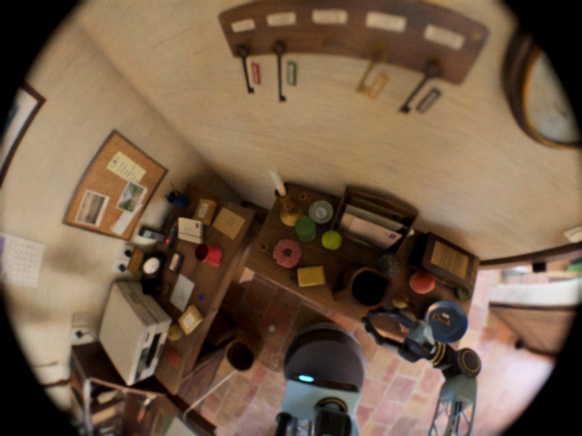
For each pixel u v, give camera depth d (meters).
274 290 1.309
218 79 0.314
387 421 0.762
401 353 0.291
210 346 1.060
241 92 0.334
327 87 0.249
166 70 0.318
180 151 0.762
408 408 0.768
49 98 0.166
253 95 0.332
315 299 0.513
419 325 0.298
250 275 1.307
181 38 0.219
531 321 0.467
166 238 0.738
